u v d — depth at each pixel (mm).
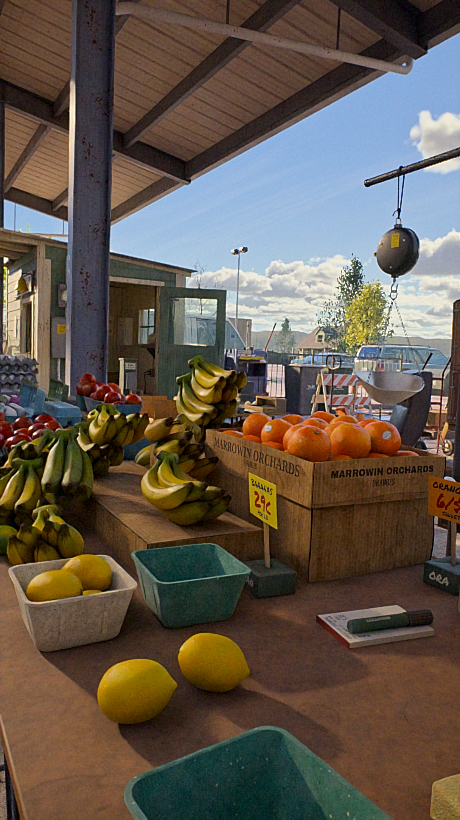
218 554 948
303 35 6127
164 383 8298
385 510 1077
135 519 1118
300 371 11645
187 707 647
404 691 696
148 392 9484
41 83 8397
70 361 4233
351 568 1055
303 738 602
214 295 8263
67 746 575
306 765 463
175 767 446
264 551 980
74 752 567
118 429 1424
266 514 955
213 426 1537
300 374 11653
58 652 752
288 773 476
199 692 676
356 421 1306
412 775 555
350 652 783
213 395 1473
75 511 1379
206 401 1536
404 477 1074
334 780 440
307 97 6997
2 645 764
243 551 1068
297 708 653
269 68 6837
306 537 1011
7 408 2311
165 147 9621
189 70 7246
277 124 7589
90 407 2754
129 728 606
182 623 828
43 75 8170
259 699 667
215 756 465
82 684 682
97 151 4243
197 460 1258
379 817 405
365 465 1032
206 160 9323
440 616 907
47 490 1168
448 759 579
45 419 2115
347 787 430
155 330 9204
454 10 5134
